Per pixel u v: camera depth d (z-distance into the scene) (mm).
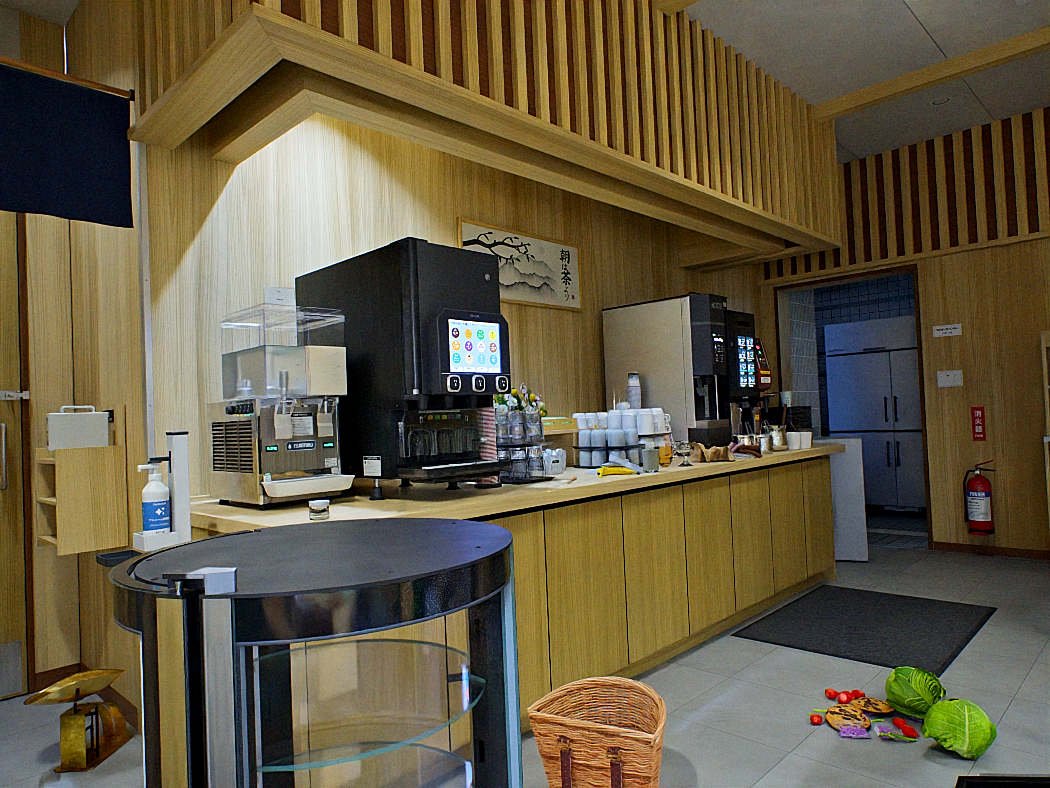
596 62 2765
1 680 2907
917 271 5134
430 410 2380
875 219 5281
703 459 3450
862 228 5364
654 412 3468
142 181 2479
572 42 2702
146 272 2474
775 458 3709
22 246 3032
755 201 3762
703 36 3455
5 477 2906
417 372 2192
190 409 2561
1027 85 4227
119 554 1831
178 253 2557
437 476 2191
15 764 2339
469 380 2246
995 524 4824
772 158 3931
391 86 2146
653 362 4031
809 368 6302
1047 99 4439
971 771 2042
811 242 4445
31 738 2536
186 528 1887
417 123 2449
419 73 2114
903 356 6461
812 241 4419
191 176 2604
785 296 6001
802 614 3626
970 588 4003
